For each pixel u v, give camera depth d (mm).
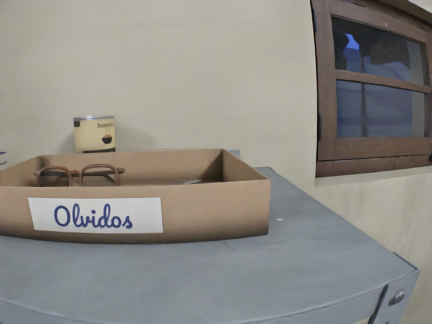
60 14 432
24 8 415
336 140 607
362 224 572
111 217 201
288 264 175
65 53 448
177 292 146
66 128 469
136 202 203
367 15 573
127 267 172
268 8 479
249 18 479
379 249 174
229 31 479
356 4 569
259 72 496
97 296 134
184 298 141
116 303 130
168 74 478
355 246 187
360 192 558
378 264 154
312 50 500
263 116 508
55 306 115
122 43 460
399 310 135
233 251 199
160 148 495
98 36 452
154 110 485
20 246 175
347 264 163
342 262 167
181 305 134
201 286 154
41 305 112
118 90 472
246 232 222
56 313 109
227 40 481
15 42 425
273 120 511
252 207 219
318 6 557
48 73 448
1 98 439
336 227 228
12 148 458
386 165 639
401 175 585
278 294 141
